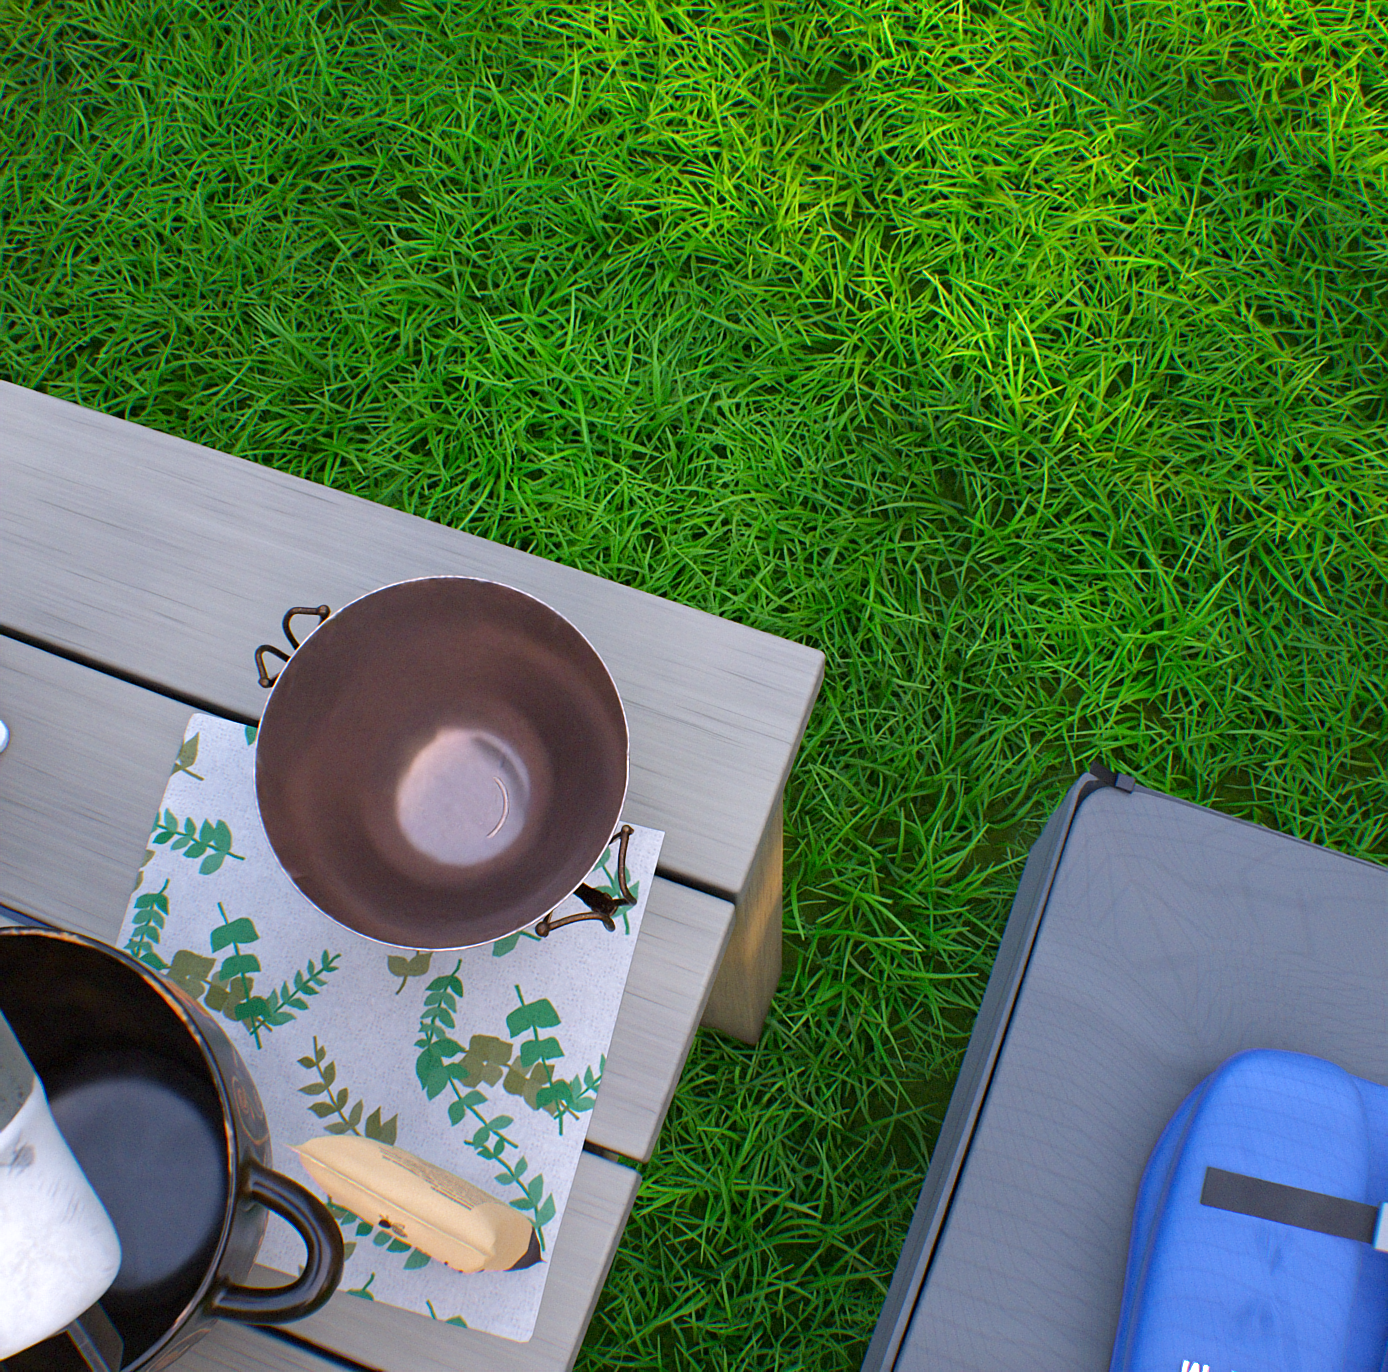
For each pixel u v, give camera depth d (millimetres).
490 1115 756
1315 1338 1124
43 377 1820
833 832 1652
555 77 1893
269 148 1861
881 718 1687
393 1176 598
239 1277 636
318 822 735
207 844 798
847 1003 1597
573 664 732
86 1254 444
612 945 776
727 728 804
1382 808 1634
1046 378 1744
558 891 699
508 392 1786
